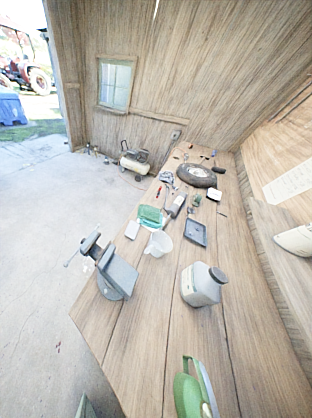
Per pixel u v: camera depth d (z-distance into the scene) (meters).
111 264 0.510
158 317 0.510
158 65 1.835
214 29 1.499
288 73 1.410
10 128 3.842
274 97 1.493
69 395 0.920
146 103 2.122
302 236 0.507
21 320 1.088
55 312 1.117
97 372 0.967
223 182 1.232
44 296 1.176
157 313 0.516
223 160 1.592
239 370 0.474
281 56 1.392
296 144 0.922
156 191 1.039
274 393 0.465
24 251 1.414
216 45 1.527
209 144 1.923
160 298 0.546
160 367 0.446
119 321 0.491
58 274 1.286
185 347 0.477
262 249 0.740
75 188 2.205
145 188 2.390
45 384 0.937
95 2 1.970
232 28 1.448
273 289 0.634
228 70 1.550
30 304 1.143
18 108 3.907
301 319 0.408
